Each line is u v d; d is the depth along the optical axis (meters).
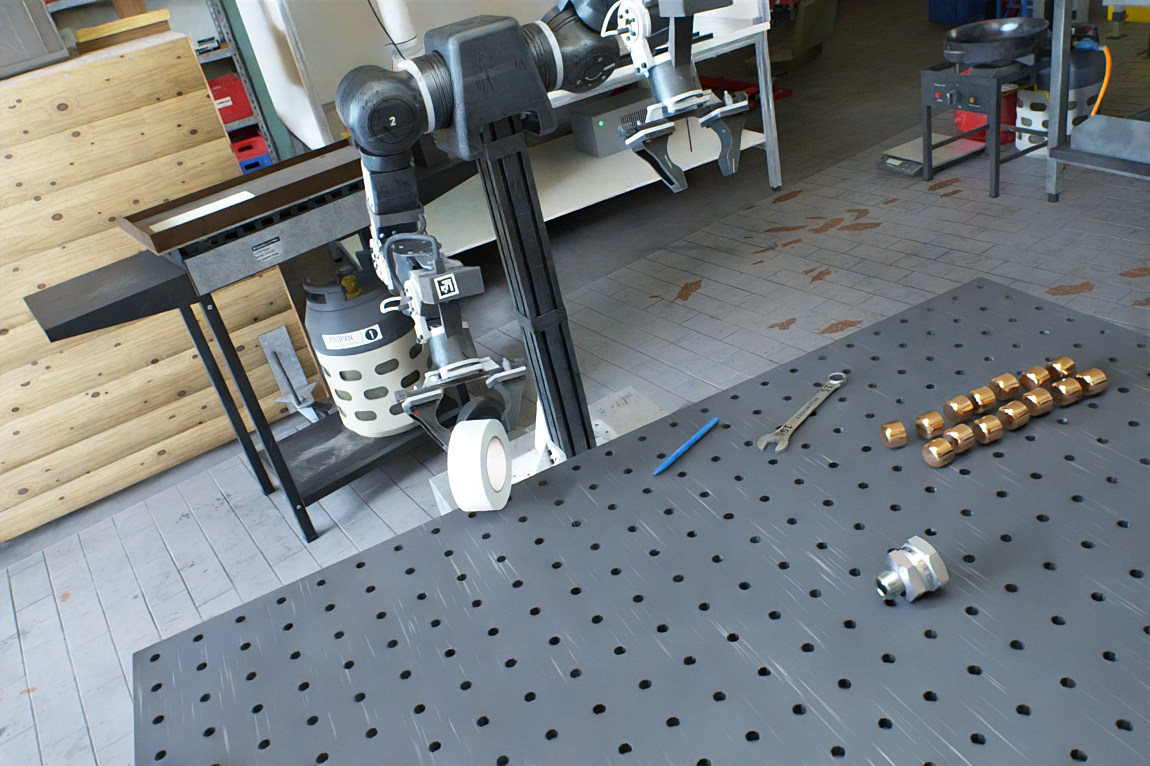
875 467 1.086
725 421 1.234
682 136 4.157
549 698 0.887
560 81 1.294
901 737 0.773
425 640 0.992
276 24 3.004
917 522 0.991
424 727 0.889
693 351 2.894
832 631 0.886
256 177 2.426
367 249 2.647
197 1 5.710
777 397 1.259
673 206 4.064
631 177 3.796
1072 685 0.791
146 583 2.430
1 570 2.634
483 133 1.277
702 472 1.147
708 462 1.163
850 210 3.611
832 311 2.932
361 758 0.872
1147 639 0.806
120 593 2.416
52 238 2.489
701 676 0.872
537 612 1.005
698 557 1.015
